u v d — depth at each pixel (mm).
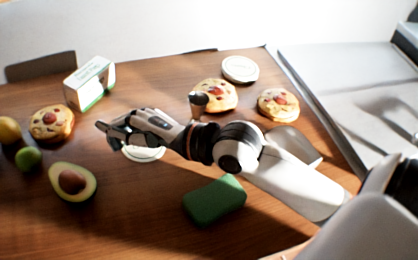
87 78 688
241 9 854
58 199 563
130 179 616
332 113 798
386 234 122
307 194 480
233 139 475
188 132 509
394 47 1119
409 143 766
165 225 563
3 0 572
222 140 479
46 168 602
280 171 478
